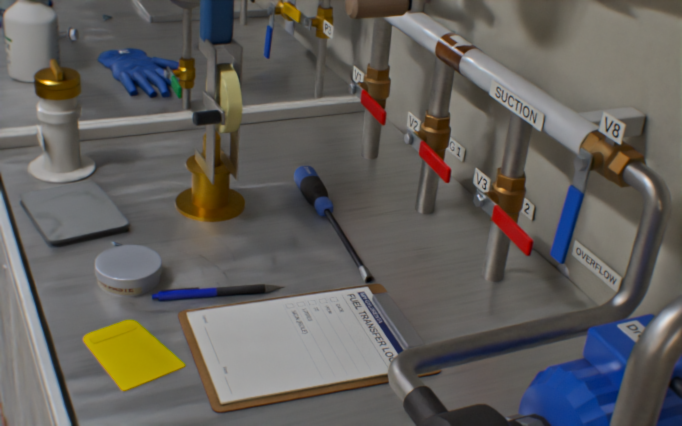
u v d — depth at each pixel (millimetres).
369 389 950
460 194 1336
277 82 1643
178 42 1773
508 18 1211
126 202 1235
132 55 1666
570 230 939
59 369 936
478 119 1305
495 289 1130
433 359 836
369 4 1033
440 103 1202
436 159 1156
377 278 1129
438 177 1260
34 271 1080
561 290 1141
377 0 1037
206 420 891
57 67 1224
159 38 1783
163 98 1540
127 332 995
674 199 988
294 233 1203
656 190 872
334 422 904
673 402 748
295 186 1314
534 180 1206
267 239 1185
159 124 1418
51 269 1086
